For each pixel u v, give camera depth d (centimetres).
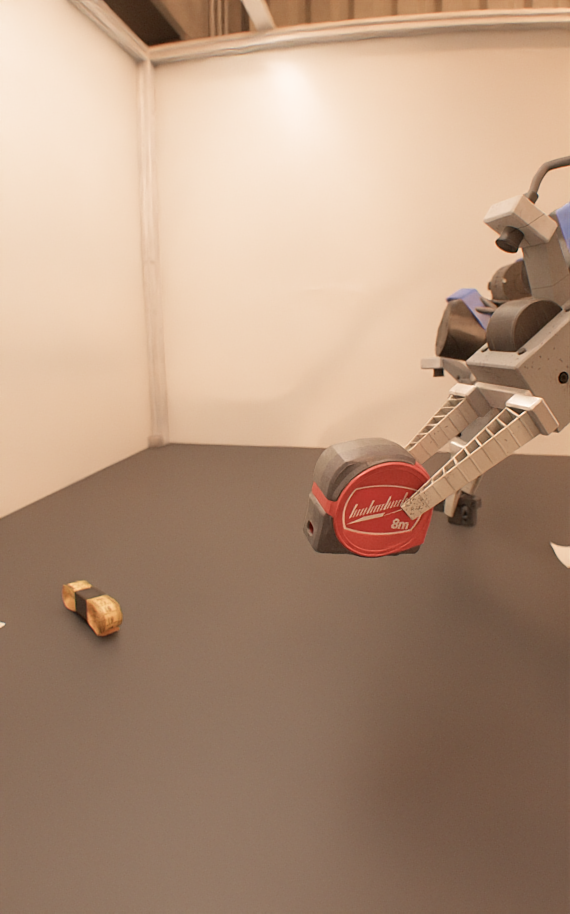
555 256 36.5
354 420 124.4
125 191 115.9
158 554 67.7
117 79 109.3
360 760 34.1
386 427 123.1
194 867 26.5
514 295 64.6
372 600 55.3
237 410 130.2
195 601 55.7
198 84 117.7
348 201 115.7
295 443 128.6
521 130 105.4
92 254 104.4
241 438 131.4
